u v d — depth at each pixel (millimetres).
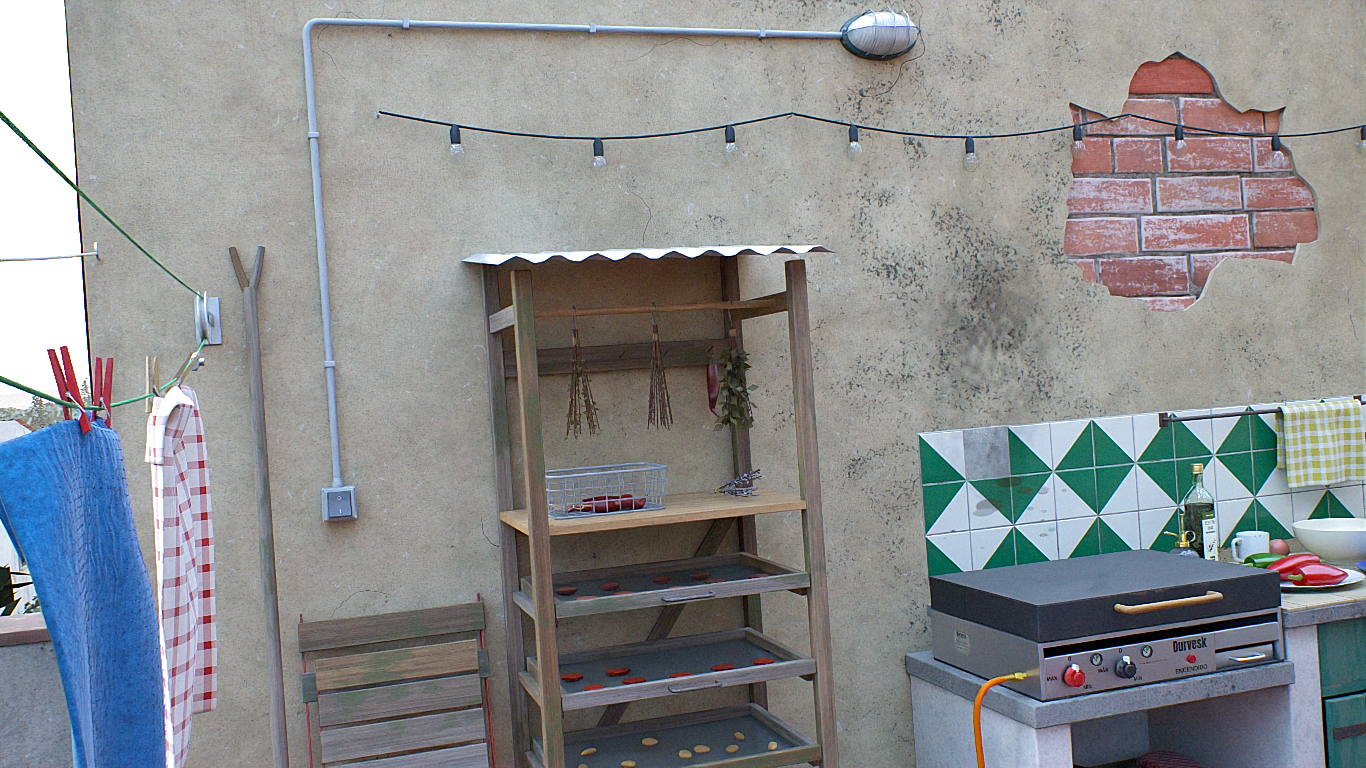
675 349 2869
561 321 2823
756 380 2970
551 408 2812
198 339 2576
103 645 1013
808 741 2564
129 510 1039
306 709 2577
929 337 3117
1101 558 3077
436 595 2725
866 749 3045
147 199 2555
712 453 2933
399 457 2706
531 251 2805
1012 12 3207
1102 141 3306
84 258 2515
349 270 2679
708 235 2936
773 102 2994
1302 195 3513
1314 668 2786
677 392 2908
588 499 2581
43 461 942
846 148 3054
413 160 2725
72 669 917
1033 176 3220
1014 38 3208
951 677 2859
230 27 2611
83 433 992
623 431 2865
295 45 2650
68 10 2512
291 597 2632
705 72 2940
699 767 2448
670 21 2916
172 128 2571
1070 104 3274
